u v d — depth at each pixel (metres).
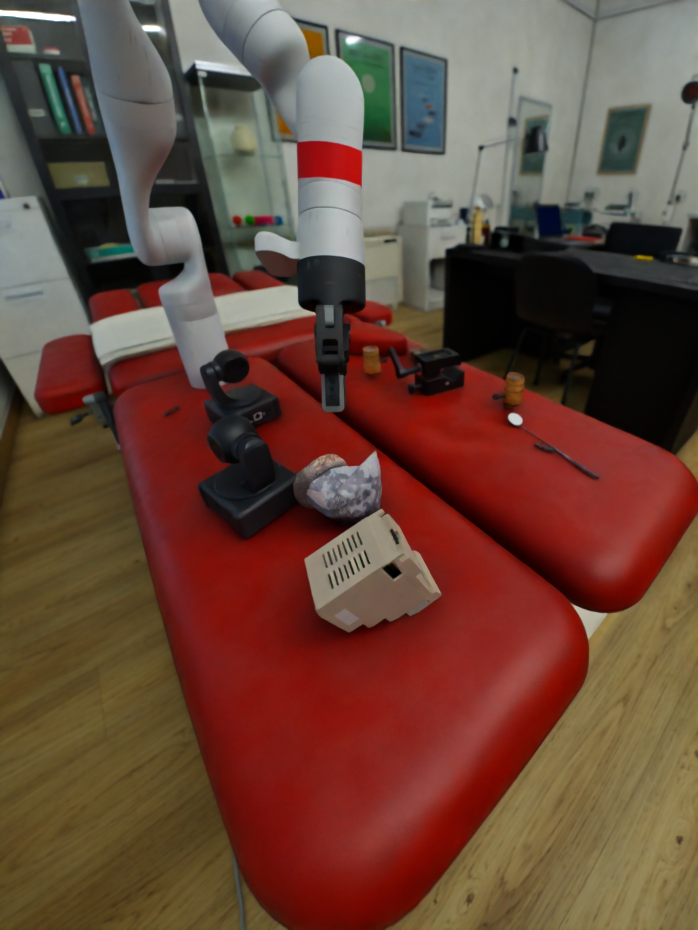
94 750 0.722
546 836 0.635
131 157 0.478
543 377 2.307
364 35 2.557
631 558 0.413
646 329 1.478
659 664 0.892
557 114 4.180
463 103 3.329
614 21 3.805
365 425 0.679
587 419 0.658
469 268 2.154
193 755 0.728
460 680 0.302
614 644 0.936
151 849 0.603
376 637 0.330
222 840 0.621
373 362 0.762
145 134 0.461
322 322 0.344
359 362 0.859
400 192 3.302
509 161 4.002
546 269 1.492
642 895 0.565
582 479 0.517
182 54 1.983
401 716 0.279
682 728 0.774
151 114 0.448
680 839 0.623
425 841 0.228
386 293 3.385
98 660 0.878
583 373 2.366
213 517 0.450
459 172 3.631
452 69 3.114
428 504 0.478
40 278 1.643
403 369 0.681
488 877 0.591
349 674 0.304
